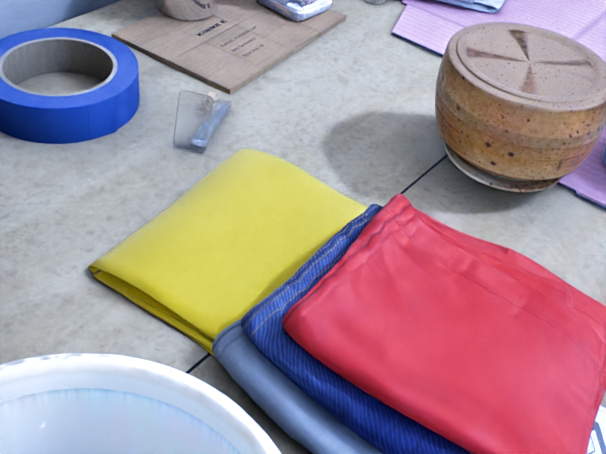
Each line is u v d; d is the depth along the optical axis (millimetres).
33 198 497
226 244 467
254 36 688
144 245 457
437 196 542
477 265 452
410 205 471
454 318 413
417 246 451
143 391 199
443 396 365
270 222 490
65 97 541
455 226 519
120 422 206
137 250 454
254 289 447
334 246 442
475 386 379
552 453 354
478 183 559
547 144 496
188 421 198
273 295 405
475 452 346
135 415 204
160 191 515
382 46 707
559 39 555
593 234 527
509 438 350
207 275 447
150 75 627
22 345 407
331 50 691
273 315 393
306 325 379
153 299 435
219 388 398
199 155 551
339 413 368
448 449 352
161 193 514
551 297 439
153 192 514
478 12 775
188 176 531
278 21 715
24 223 478
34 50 597
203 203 491
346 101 627
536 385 387
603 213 546
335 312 391
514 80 507
